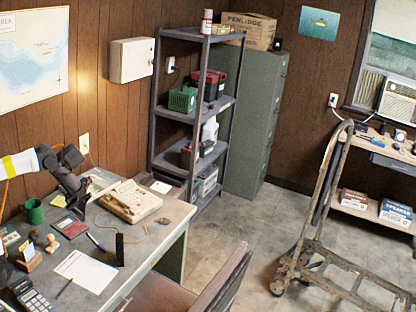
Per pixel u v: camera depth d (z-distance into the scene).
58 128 1.516
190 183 2.323
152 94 2.187
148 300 1.435
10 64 1.143
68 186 1.033
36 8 1.163
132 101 2.036
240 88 2.747
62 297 1.041
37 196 1.496
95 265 1.206
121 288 1.138
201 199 2.808
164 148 2.623
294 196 3.264
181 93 2.171
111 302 1.090
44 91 1.362
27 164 0.922
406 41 2.411
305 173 3.224
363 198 2.791
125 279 1.172
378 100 2.759
